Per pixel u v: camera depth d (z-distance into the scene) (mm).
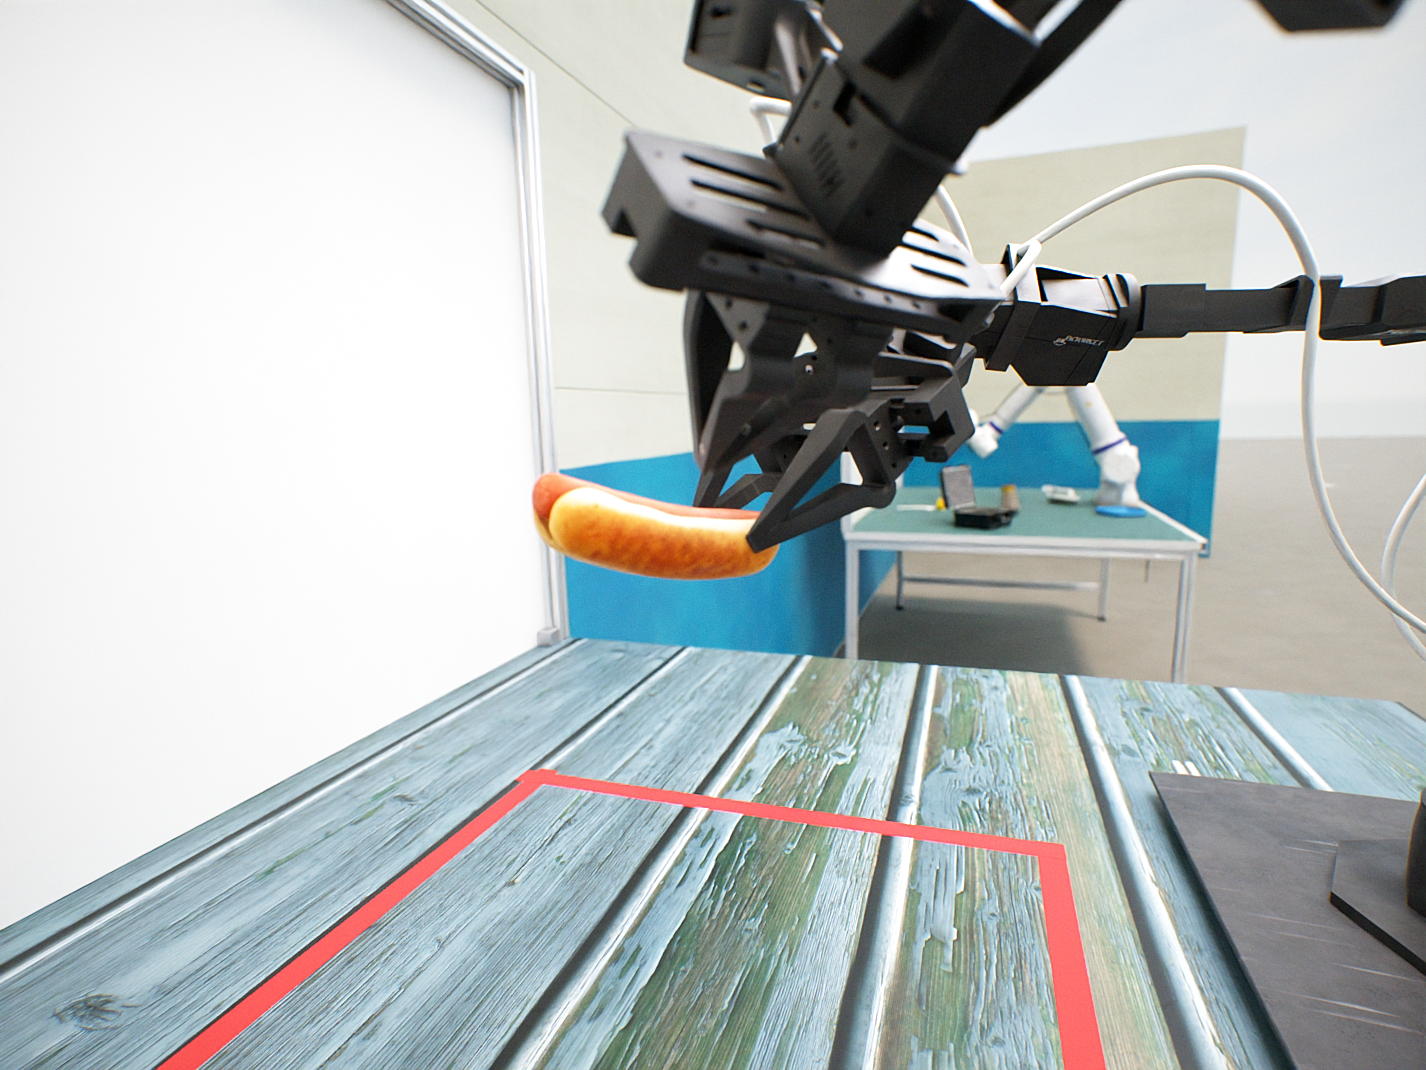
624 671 1134
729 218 197
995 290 272
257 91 752
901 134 202
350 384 874
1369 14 143
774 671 1118
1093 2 194
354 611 890
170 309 676
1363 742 834
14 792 581
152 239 661
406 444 964
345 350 865
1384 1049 411
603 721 946
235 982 513
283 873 636
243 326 743
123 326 640
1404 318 404
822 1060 438
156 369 666
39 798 596
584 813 724
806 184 232
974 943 531
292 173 791
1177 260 5954
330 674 859
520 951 535
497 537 1157
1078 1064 431
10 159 568
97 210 621
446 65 1011
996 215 6338
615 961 523
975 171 6333
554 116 1336
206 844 684
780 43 239
